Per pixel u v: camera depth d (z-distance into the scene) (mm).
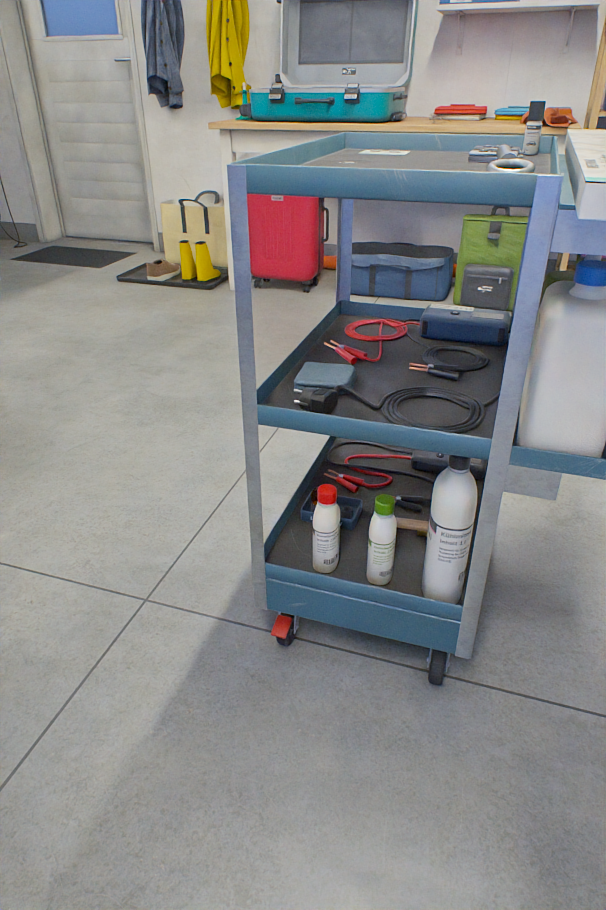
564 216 690
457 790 973
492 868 877
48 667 1182
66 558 1451
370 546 1058
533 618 1281
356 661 1189
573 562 1428
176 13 3283
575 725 1069
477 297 2907
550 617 1283
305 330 2753
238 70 3220
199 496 1663
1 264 3776
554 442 833
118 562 1438
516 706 1102
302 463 1802
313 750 1033
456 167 963
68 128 4006
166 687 1141
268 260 3186
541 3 2620
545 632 1248
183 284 3310
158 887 859
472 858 888
